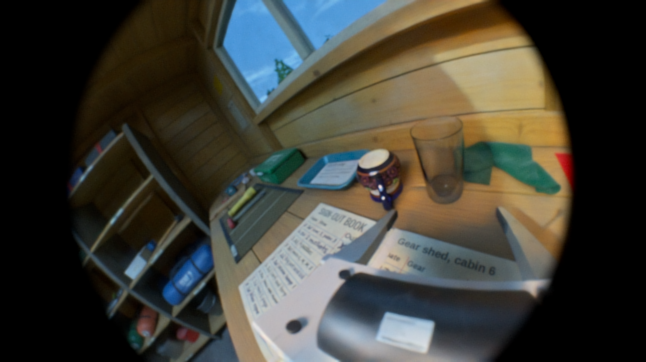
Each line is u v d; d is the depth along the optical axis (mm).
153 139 1024
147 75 753
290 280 247
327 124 667
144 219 1020
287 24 388
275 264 299
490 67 186
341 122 610
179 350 734
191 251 1134
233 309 250
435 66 275
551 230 71
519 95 167
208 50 699
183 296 831
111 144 529
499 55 155
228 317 235
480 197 182
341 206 362
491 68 185
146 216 1036
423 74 308
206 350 856
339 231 288
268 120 962
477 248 138
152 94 966
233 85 838
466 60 216
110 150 543
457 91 277
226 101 1196
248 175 1253
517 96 172
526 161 143
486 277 101
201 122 1359
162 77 931
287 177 692
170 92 1110
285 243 340
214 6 407
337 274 71
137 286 631
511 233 62
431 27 216
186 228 1249
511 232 62
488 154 217
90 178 459
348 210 339
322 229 316
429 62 278
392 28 230
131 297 782
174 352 679
